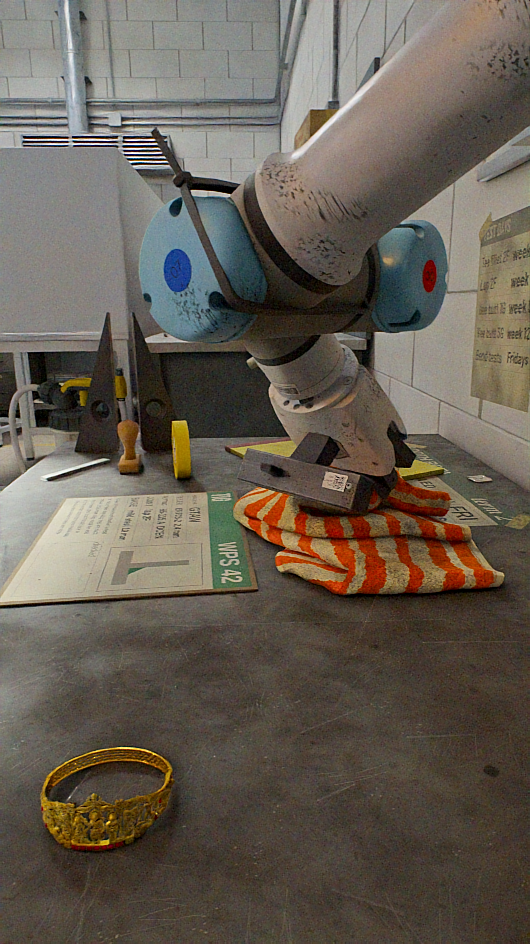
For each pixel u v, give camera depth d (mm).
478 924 238
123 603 498
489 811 290
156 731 348
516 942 231
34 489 815
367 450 504
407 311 334
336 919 240
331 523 589
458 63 192
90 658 421
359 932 235
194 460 960
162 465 932
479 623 461
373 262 325
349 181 226
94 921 240
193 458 973
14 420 2402
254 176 252
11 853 271
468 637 442
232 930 236
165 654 425
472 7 186
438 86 197
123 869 262
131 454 898
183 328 266
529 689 382
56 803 273
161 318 274
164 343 1730
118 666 411
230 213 250
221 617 474
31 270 2421
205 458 972
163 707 368
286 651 427
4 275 2423
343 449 521
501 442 905
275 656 421
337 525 589
